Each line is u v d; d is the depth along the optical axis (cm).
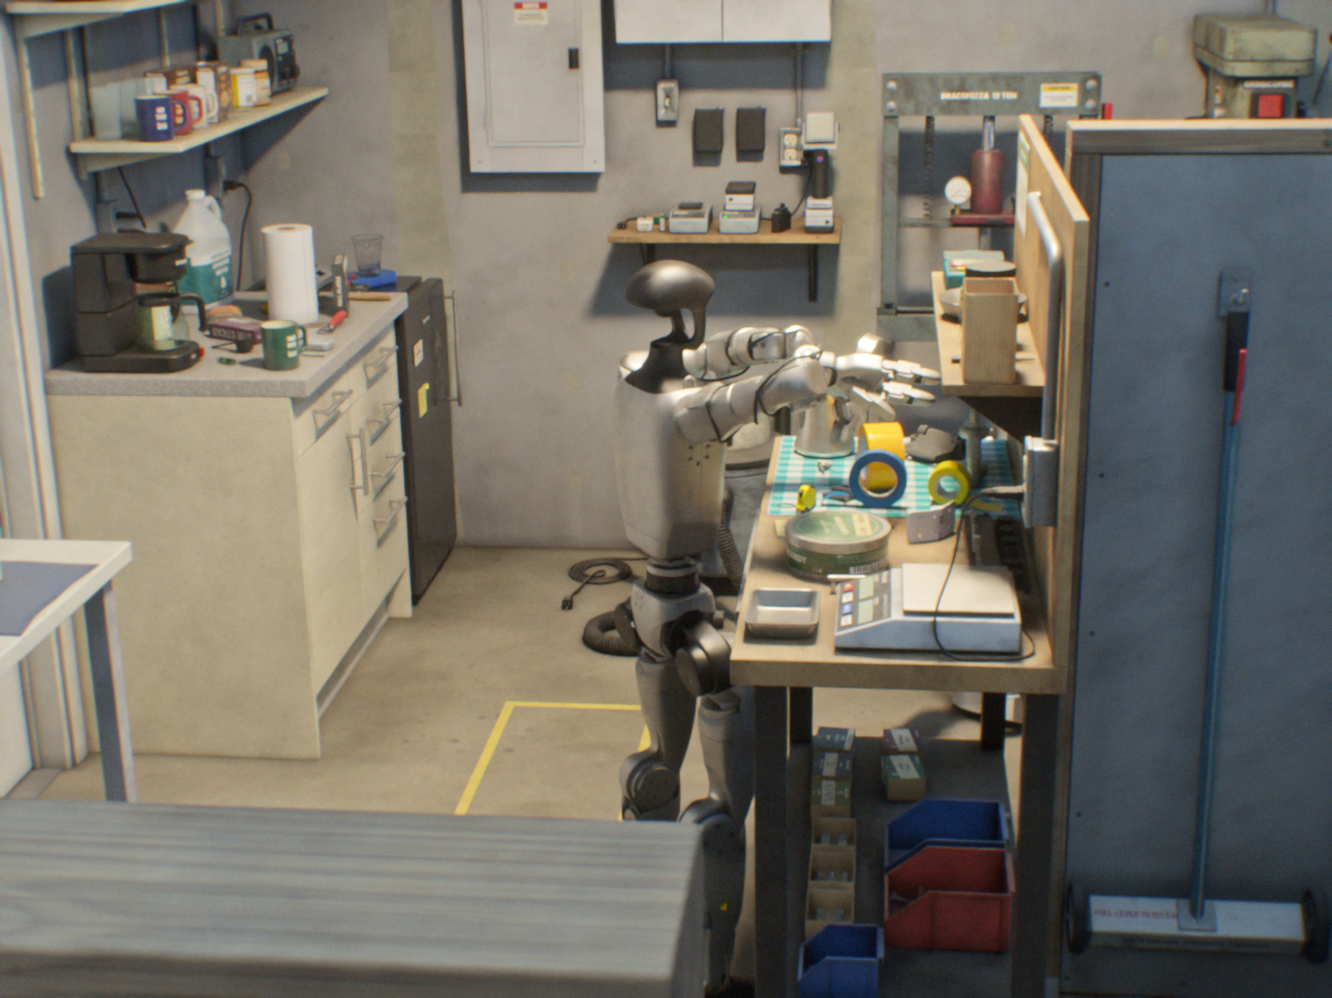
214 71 455.3
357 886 62.5
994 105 485.4
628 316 549.4
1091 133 281.1
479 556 567.8
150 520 424.2
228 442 416.3
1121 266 286.9
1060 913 320.5
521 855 64.3
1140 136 280.5
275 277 457.9
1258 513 296.0
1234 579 299.7
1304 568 297.8
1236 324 281.3
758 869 272.2
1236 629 302.1
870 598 268.4
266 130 544.9
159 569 427.6
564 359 555.5
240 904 61.5
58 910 61.4
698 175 534.7
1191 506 296.9
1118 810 313.9
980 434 331.8
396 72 535.5
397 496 504.9
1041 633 265.9
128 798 319.3
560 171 528.9
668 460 306.9
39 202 416.1
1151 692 307.0
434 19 529.9
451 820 66.8
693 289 305.6
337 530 449.6
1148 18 508.3
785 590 276.3
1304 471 293.2
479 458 567.8
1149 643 304.5
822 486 331.3
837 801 338.8
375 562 484.0
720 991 340.0
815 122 502.2
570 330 552.6
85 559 302.8
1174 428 293.4
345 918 60.6
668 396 305.8
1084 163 282.6
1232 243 284.0
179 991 59.1
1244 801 310.9
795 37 496.0
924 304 538.5
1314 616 300.0
